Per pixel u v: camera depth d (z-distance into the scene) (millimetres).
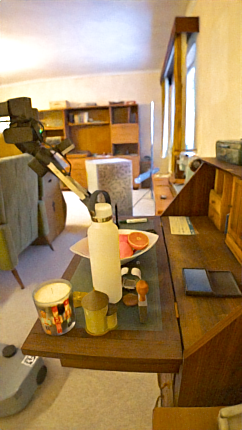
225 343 376
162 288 599
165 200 1383
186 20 1855
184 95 2217
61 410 918
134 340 445
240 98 1150
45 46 2955
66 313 454
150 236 767
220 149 872
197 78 2104
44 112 4856
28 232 2047
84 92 4735
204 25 1701
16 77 4344
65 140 593
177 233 919
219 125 1532
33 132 537
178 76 2147
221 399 437
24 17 2070
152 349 423
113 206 2865
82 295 582
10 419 852
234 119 1256
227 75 1312
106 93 4710
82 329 477
